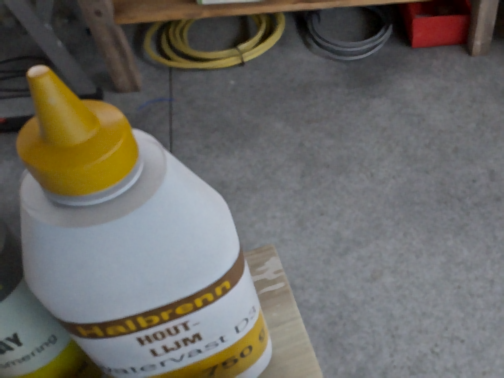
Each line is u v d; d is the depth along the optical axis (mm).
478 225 1521
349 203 1522
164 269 248
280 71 1810
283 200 1506
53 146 201
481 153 1682
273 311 399
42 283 235
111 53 1576
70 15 1872
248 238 1425
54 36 1505
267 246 430
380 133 1690
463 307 1368
